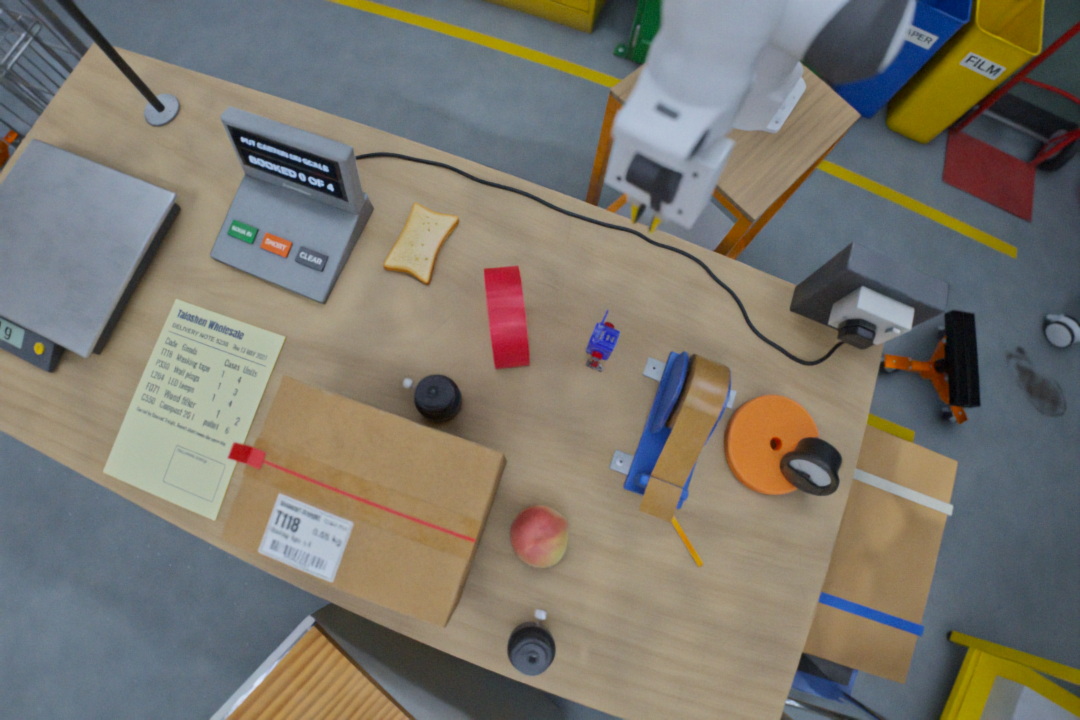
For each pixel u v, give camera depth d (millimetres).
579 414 881
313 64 2016
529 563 775
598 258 944
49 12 1036
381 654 961
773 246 1913
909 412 1792
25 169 886
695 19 393
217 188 947
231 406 854
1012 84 1775
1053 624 1635
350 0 2098
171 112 972
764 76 965
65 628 1504
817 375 913
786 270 1894
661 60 442
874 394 1802
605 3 2143
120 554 1568
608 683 785
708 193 555
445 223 932
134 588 1546
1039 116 2053
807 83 1136
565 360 900
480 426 869
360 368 882
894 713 1555
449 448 713
